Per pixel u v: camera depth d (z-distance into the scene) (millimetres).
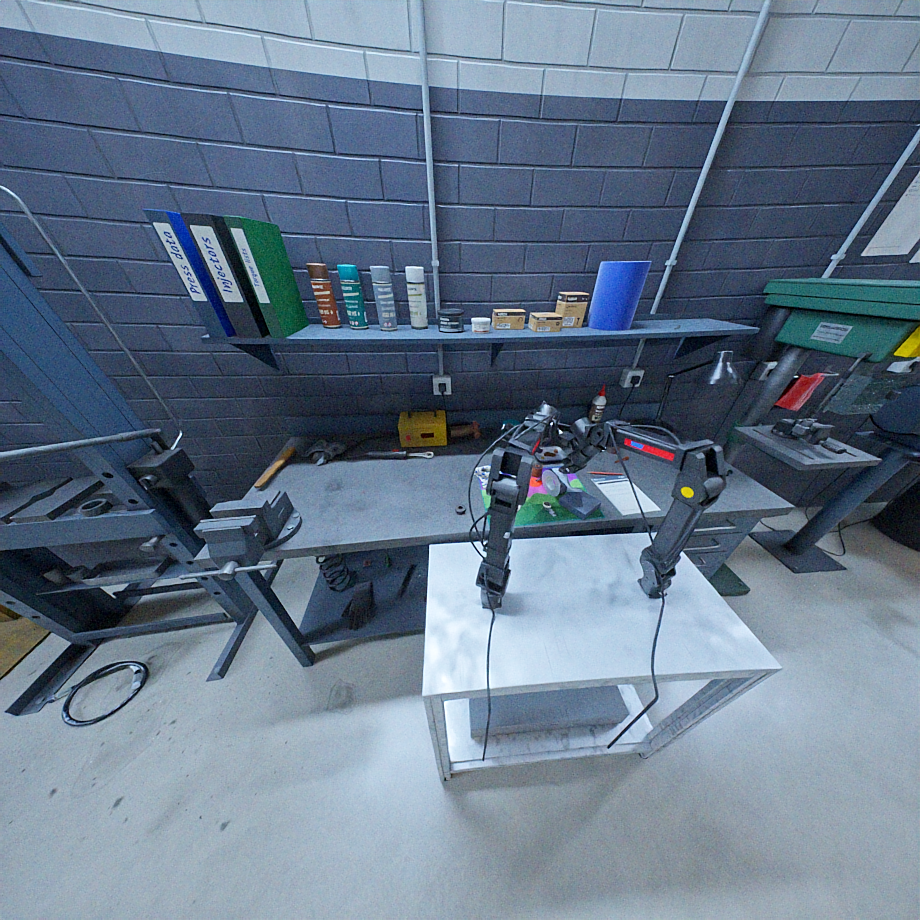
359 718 1273
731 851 1035
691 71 965
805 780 1173
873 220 1273
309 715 1283
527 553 935
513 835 1040
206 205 994
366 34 848
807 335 1236
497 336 1065
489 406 1527
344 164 973
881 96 1065
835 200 1214
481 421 1539
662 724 1049
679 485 651
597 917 932
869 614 1699
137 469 1033
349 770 1155
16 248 814
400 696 1331
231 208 1003
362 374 1352
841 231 1279
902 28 987
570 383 1509
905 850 1062
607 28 896
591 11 876
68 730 1272
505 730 1097
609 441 799
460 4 841
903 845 1070
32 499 1106
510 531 673
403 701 1317
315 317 1170
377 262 1122
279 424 1445
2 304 790
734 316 1421
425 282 1176
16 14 789
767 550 2022
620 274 1056
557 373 1468
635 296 1096
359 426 1469
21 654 1492
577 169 1049
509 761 1076
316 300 1072
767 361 1413
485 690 651
